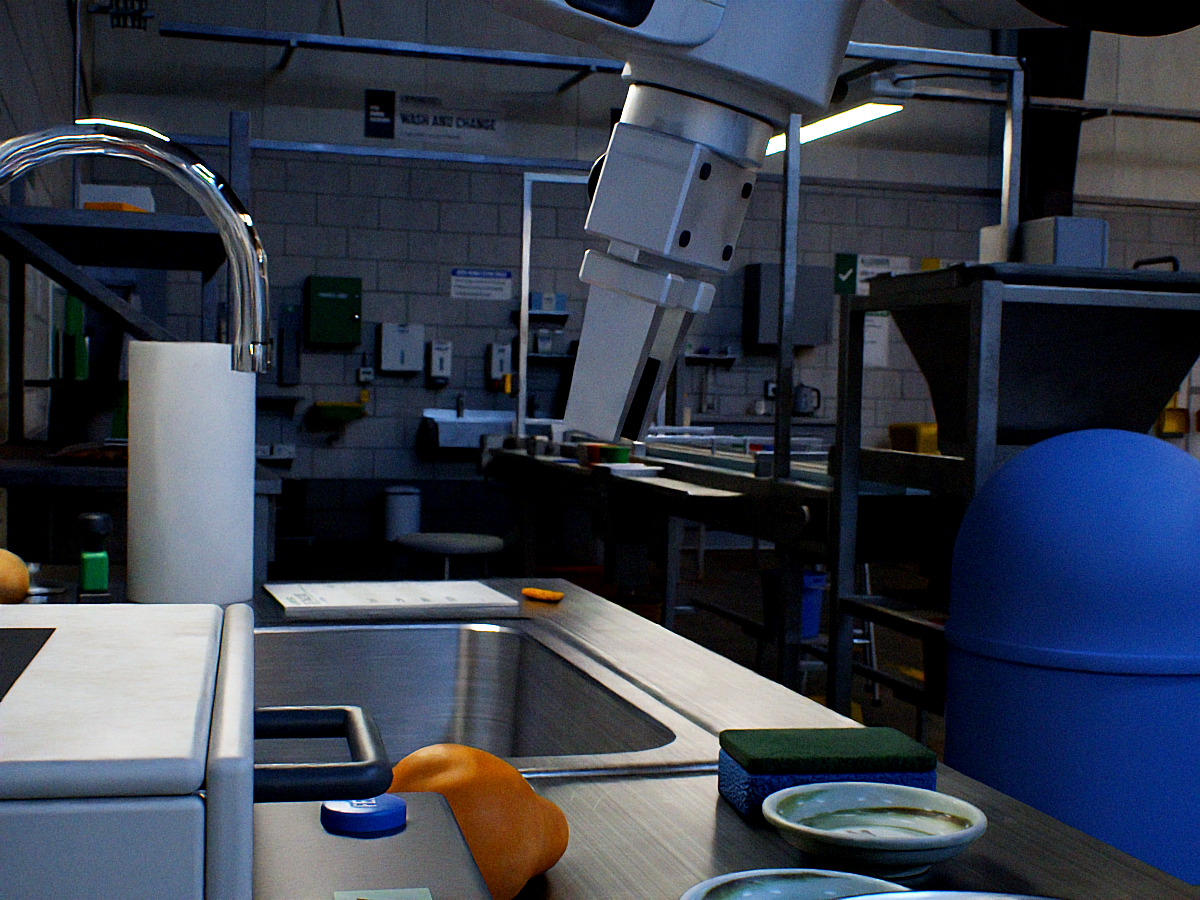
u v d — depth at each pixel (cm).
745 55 54.4
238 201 103.0
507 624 133.8
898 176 1180.0
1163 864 228.4
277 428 1065.3
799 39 55.0
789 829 67.3
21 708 30.9
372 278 1077.2
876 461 332.5
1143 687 226.8
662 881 66.6
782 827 67.7
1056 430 301.4
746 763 75.9
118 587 151.6
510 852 58.2
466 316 1096.6
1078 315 287.0
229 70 1043.5
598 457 465.4
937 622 423.0
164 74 1032.4
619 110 1117.8
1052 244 360.3
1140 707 227.0
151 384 140.0
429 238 1086.4
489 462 592.3
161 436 139.9
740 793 76.8
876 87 370.6
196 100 1038.9
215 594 141.7
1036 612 231.7
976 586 240.8
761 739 79.3
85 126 99.9
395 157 1076.7
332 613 138.8
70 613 43.0
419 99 1078.6
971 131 1194.4
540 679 123.2
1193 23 52.9
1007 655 234.3
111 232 253.4
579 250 1116.0
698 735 93.4
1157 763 227.4
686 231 56.5
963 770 243.7
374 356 1080.6
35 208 244.9
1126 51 1227.0
